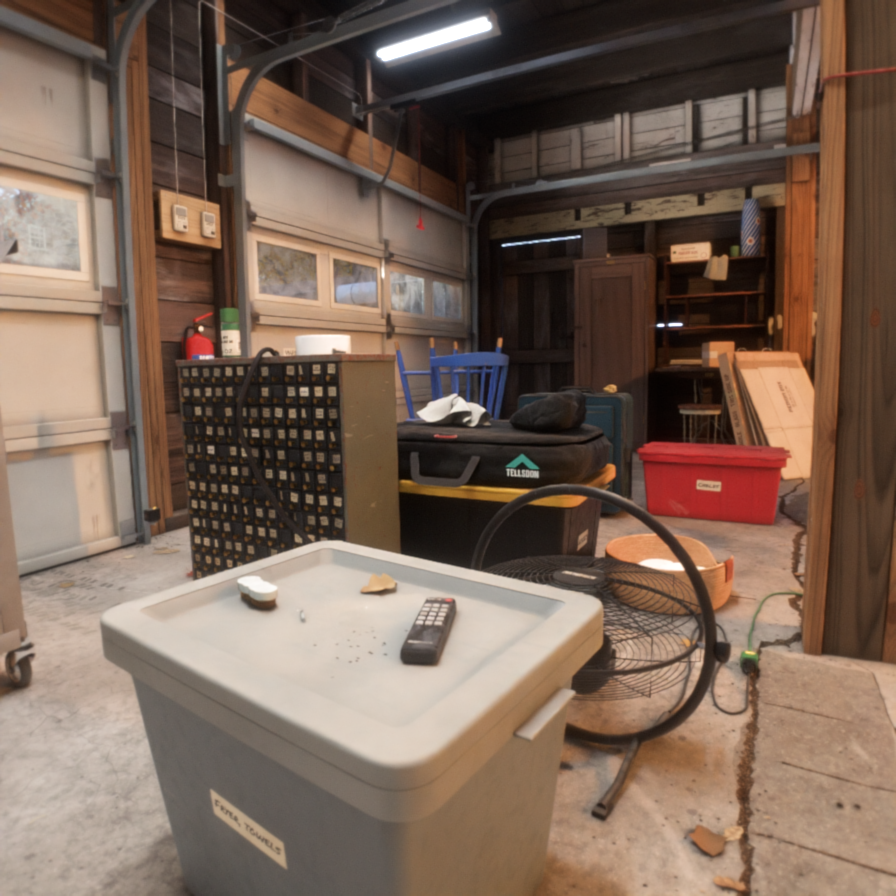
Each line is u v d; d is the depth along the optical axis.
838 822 0.951
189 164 3.002
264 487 1.579
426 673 0.681
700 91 4.994
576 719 1.281
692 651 1.013
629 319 5.053
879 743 1.145
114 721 1.292
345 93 4.083
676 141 5.265
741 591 1.970
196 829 0.781
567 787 1.068
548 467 1.638
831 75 1.351
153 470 2.785
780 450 2.885
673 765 1.117
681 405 4.184
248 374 1.579
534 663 0.654
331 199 3.827
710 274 4.957
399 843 0.538
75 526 2.446
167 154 2.887
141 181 2.663
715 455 2.794
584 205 5.618
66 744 1.205
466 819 0.631
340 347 1.682
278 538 1.694
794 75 3.989
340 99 4.040
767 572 2.139
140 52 2.619
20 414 2.241
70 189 2.369
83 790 1.067
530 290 6.090
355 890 0.582
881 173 1.354
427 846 0.572
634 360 5.063
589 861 0.898
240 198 3.055
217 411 1.757
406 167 4.632
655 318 5.291
